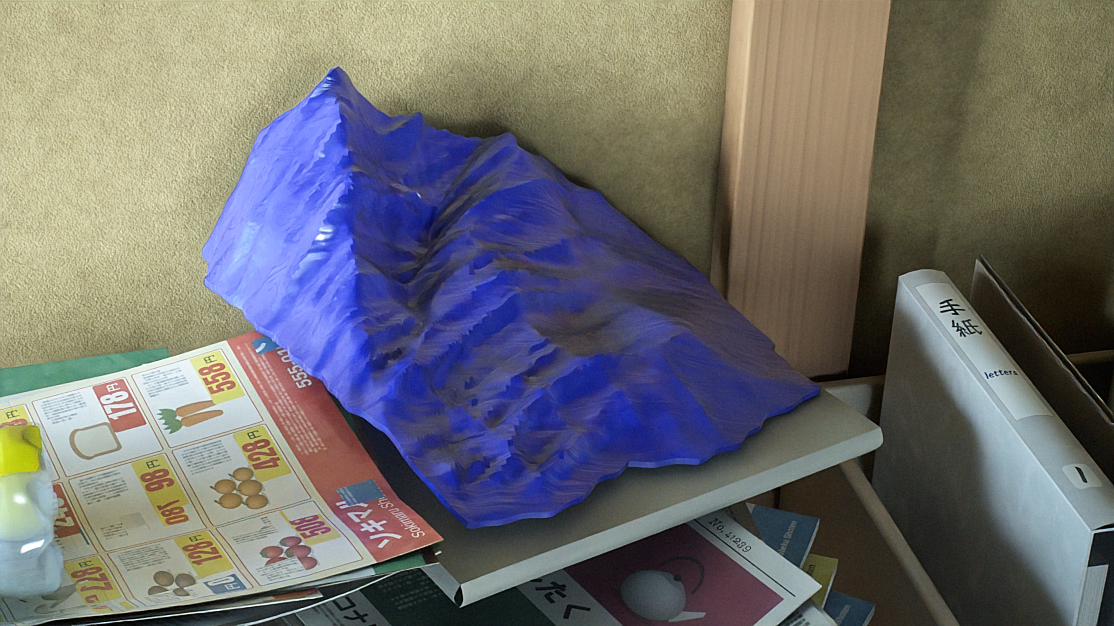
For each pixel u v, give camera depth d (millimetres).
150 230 1513
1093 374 1701
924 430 1548
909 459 1581
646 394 1371
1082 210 1696
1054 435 1392
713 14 1534
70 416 1341
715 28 1540
